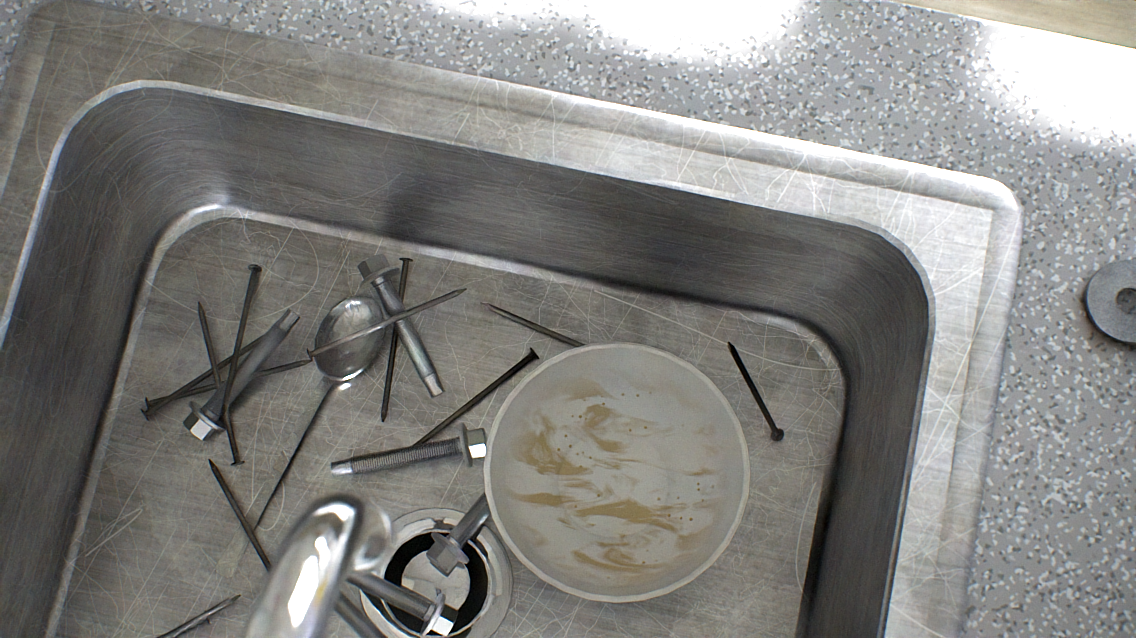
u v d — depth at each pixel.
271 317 1.045
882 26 0.911
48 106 0.895
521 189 0.935
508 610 1.003
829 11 0.913
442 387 1.026
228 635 0.998
